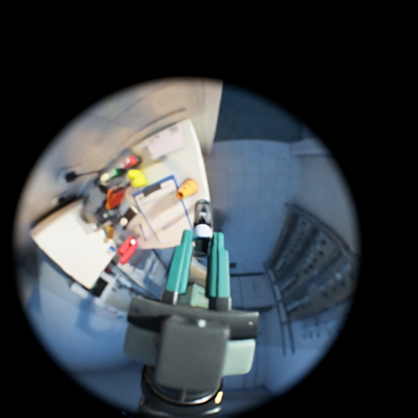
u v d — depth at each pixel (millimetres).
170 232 493
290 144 342
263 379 597
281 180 664
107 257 586
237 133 482
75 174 158
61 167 95
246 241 1413
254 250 1502
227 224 1285
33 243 251
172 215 419
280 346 733
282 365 480
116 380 592
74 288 574
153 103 67
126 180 320
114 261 1053
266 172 675
